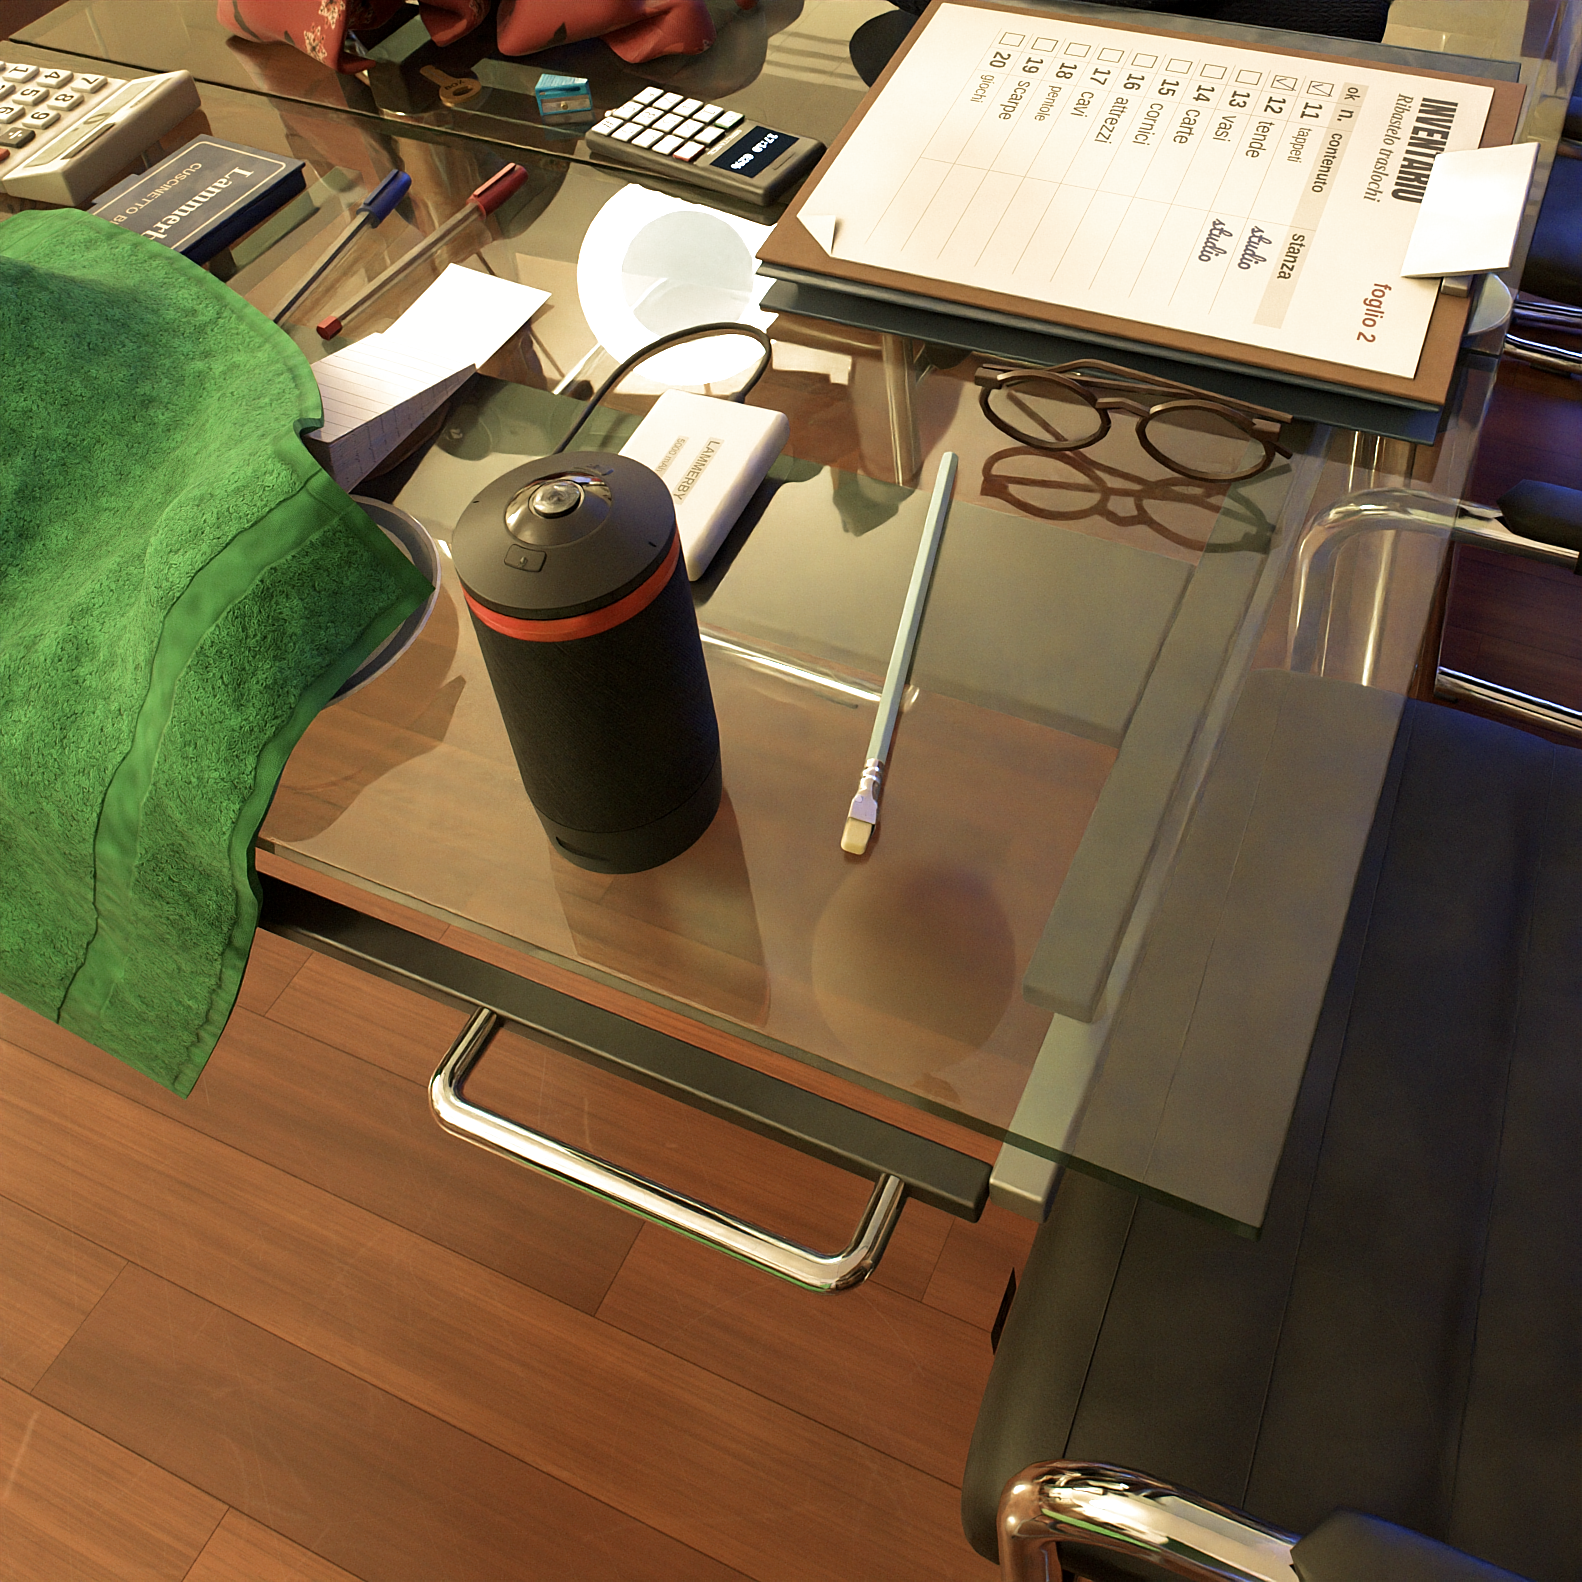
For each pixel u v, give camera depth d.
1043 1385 0.707
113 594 0.660
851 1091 1.289
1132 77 0.895
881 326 0.804
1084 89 0.890
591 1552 1.066
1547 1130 0.788
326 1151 1.270
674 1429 1.117
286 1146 1.274
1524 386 1.878
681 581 0.535
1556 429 1.822
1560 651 1.588
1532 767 0.935
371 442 0.741
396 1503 1.091
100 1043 0.747
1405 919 0.864
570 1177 0.574
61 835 0.636
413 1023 1.347
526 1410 1.129
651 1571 1.057
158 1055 0.729
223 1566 1.068
